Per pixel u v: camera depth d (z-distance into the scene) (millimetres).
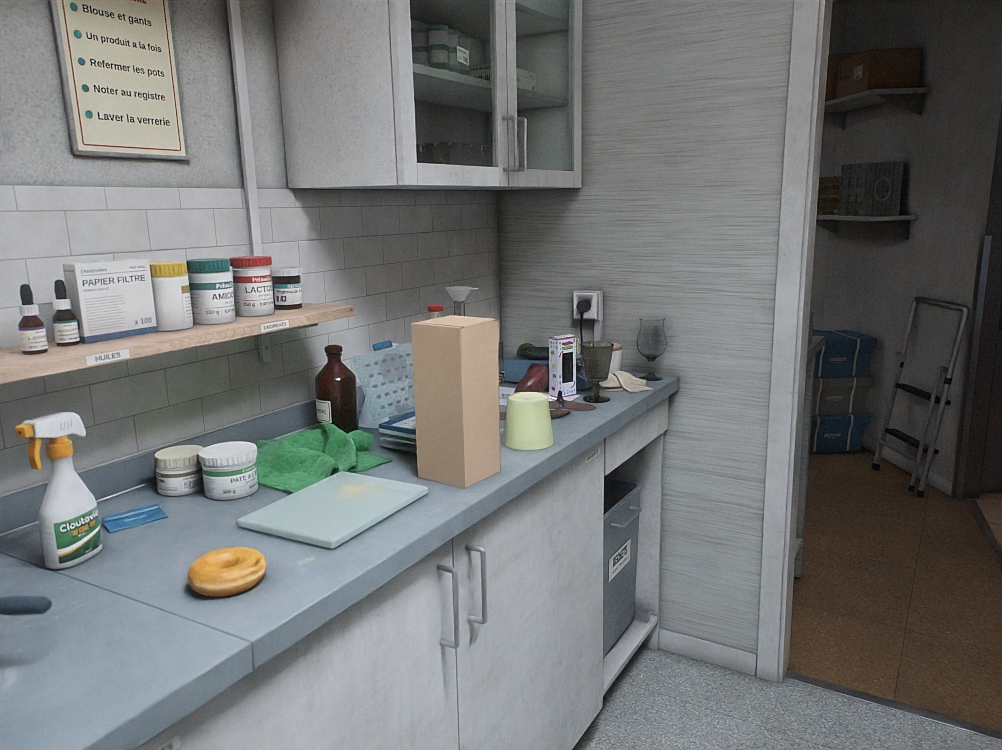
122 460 1456
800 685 2335
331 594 1070
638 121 2242
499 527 1511
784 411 2179
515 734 1652
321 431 1623
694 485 2368
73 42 1326
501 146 1910
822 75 2019
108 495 1437
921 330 3940
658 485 2406
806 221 2065
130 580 1117
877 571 3028
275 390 1773
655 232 2278
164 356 1520
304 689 1080
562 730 1865
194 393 1587
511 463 1576
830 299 4837
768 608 2313
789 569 2295
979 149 3492
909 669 2410
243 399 1696
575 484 1803
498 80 1871
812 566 3073
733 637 2400
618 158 2292
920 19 3887
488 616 1506
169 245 1508
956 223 3655
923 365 3933
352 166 1658
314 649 1089
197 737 930
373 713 1220
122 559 1185
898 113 4082
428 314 2251
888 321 4223
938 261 3791
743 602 2361
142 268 1348
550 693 1787
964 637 2580
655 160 2238
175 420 1555
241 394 1690
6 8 1245
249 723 999
